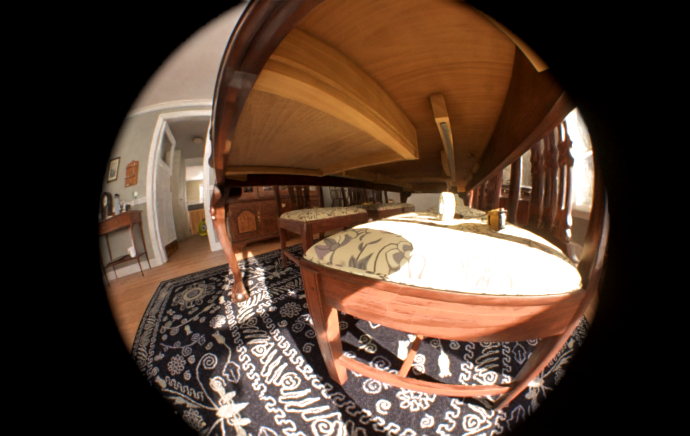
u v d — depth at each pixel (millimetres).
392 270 137
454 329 110
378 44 84
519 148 128
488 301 88
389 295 143
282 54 56
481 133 271
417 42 68
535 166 156
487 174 395
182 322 300
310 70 85
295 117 180
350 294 171
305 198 1134
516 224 287
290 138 256
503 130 166
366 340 448
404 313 138
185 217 2236
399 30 53
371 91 163
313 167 543
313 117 189
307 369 317
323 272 184
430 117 271
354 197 1619
